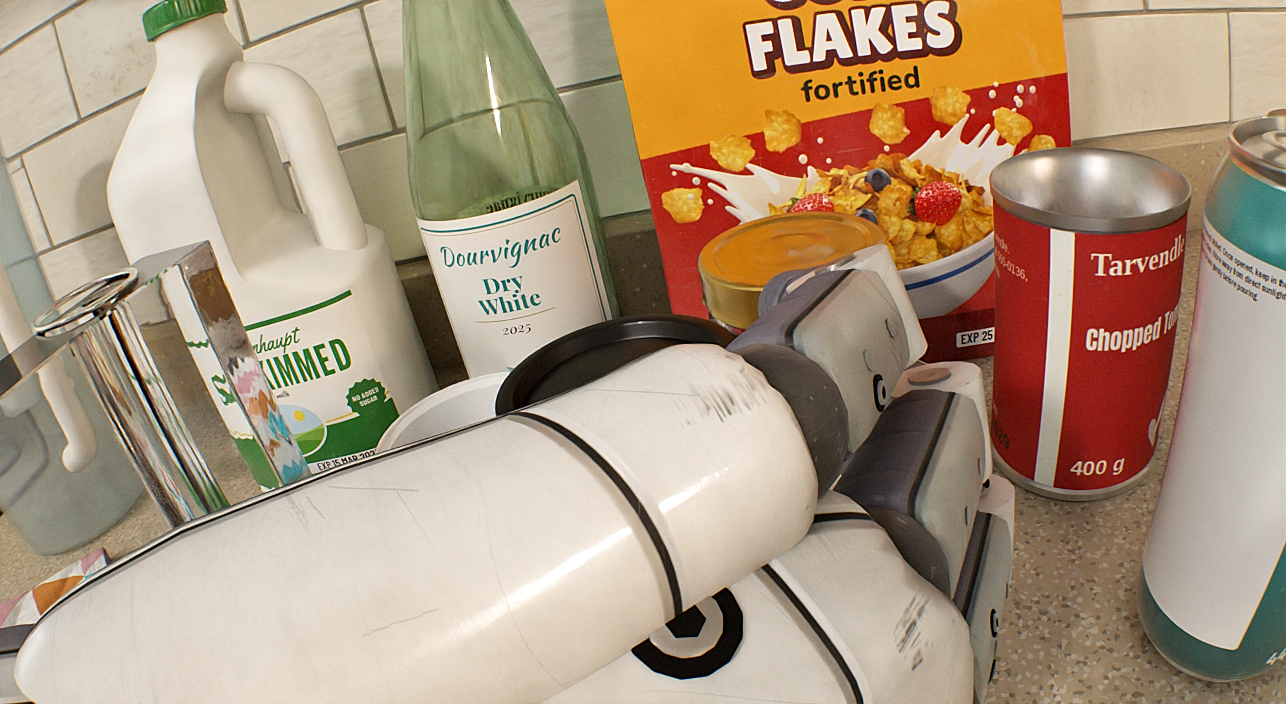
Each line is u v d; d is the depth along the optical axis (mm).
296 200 437
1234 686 147
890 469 75
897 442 81
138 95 408
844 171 303
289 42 392
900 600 55
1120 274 197
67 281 469
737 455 51
